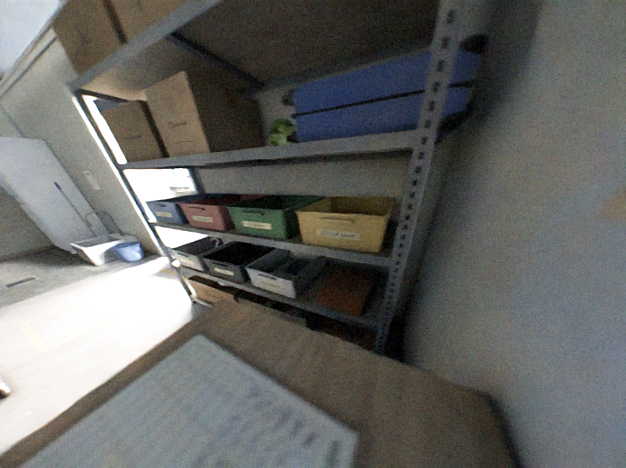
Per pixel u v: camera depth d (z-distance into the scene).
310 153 0.505
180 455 0.190
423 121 0.373
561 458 0.145
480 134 0.462
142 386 0.254
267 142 1.020
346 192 0.966
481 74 0.551
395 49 0.637
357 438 0.198
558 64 0.232
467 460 0.182
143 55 0.641
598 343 0.135
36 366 1.057
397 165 0.809
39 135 2.287
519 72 0.326
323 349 0.301
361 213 0.941
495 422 0.209
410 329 0.924
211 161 0.676
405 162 0.791
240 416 0.219
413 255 0.976
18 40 2.297
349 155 0.865
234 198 1.229
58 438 0.206
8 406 0.873
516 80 0.332
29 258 2.553
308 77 0.785
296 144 0.510
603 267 0.141
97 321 1.375
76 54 0.746
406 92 0.401
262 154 0.571
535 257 0.210
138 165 0.892
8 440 0.758
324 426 0.207
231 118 0.779
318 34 0.574
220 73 0.774
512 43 0.378
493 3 0.519
